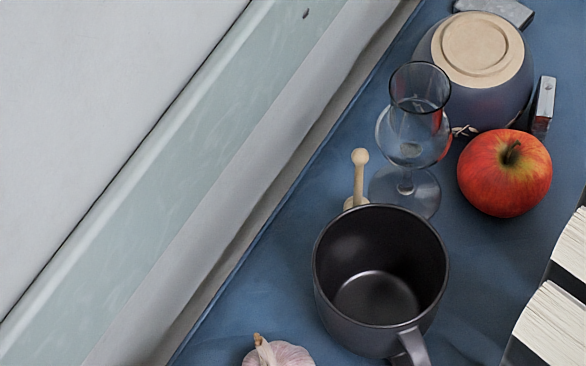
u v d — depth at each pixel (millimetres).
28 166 652
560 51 1050
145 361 984
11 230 670
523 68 961
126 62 695
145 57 714
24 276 712
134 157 757
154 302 934
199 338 945
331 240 892
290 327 940
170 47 738
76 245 730
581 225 784
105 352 892
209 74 783
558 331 753
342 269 939
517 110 976
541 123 965
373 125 1020
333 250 907
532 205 953
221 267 1043
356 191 928
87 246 734
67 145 680
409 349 847
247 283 959
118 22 664
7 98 600
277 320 943
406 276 943
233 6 794
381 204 884
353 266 944
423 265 917
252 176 998
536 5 1072
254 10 805
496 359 929
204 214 939
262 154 994
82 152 701
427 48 971
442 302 949
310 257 966
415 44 1057
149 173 763
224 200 965
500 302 949
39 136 647
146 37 703
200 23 760
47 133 653
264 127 966
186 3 728
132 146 758
